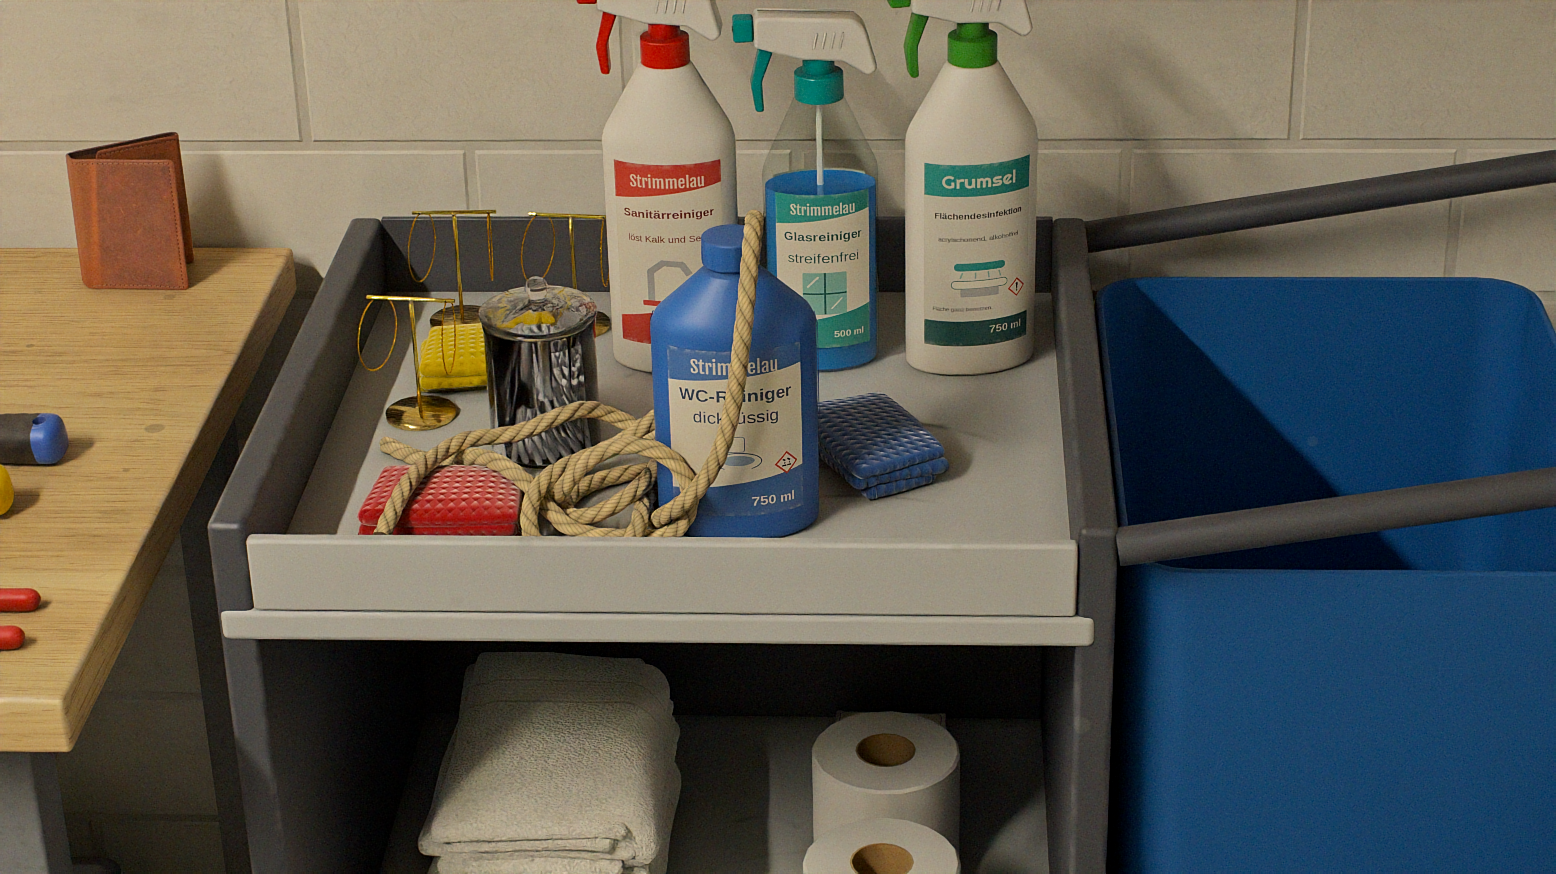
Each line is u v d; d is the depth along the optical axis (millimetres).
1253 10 2107
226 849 2371
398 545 1736
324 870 1971
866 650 2309
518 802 2005
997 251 1990
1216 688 1779
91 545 1801
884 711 2335
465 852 1996
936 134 1953
